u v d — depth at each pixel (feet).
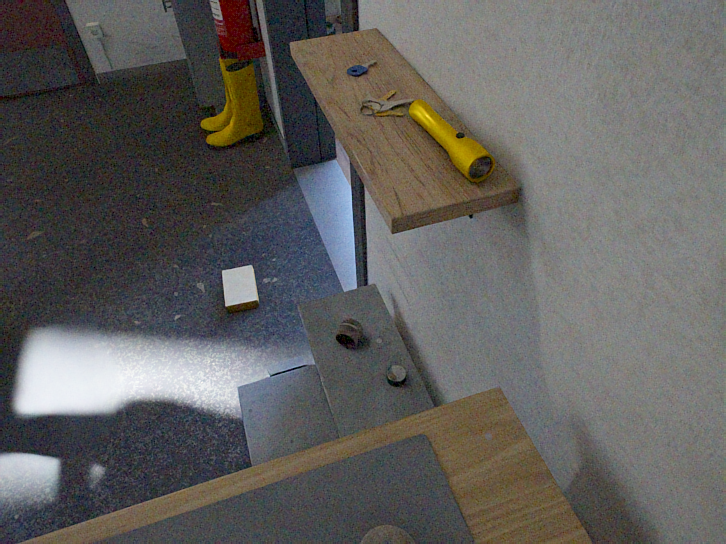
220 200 7.435
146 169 8.023
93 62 9.764
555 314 1.838
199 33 7.951
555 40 1.472
